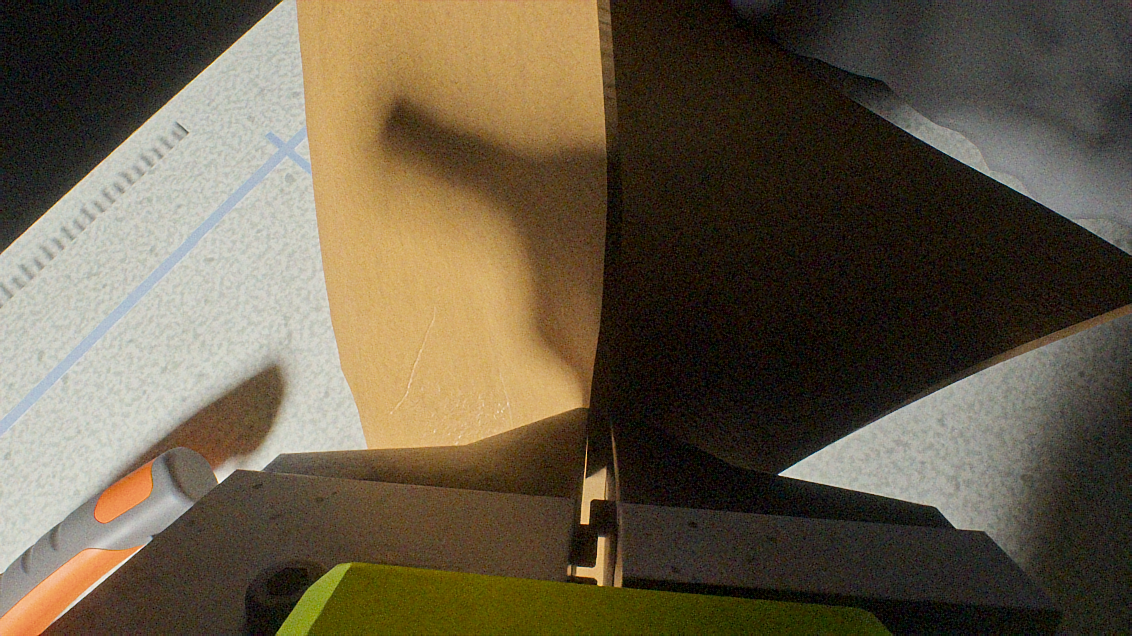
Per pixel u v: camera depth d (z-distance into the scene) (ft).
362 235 0.483
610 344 0.343
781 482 0.238
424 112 0.414
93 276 0.693
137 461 0.624
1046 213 0.410
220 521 0.175
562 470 0.235
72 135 3.967
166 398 0.643
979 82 0.558
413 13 0.407
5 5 4.371
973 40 0.526
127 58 4.136
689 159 0.490
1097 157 0.506
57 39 4.233
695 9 0.700
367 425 0.522
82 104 4.040
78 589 0.534
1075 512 0.555
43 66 4.166
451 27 0.385
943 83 0.578
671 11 0.707
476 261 0.419
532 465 0.240
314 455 0.232
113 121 3.979
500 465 0.236
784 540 0.180
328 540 0.170
